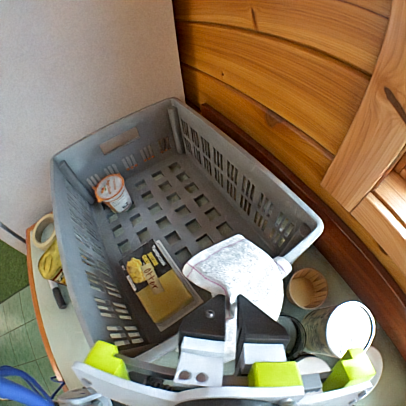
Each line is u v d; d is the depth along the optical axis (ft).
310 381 0.237
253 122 1.274
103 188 1.239
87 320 0.547
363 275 0.915
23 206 1.321
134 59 1.151
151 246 1.101
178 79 1.474
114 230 1.343
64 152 1.056
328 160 0.900
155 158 1.603
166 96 1.535
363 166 0.673
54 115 1.071
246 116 1.303
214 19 0.962
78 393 0.479
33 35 0.575
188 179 1.539
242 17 0.798
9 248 4.213
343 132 0.745
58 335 0.903
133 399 0.211
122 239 1.268
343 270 1.062
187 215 1.362
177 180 1.538
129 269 1.024
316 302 0.980
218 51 1.138
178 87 1.531
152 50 1.171
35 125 1.012
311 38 0.602
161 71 1.340
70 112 1.141
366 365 0.224
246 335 0.311
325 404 0.198
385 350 0.788
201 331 0.312
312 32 0.579
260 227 1.198
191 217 1.353
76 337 0.916
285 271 0.627
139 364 0.280
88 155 1.193
